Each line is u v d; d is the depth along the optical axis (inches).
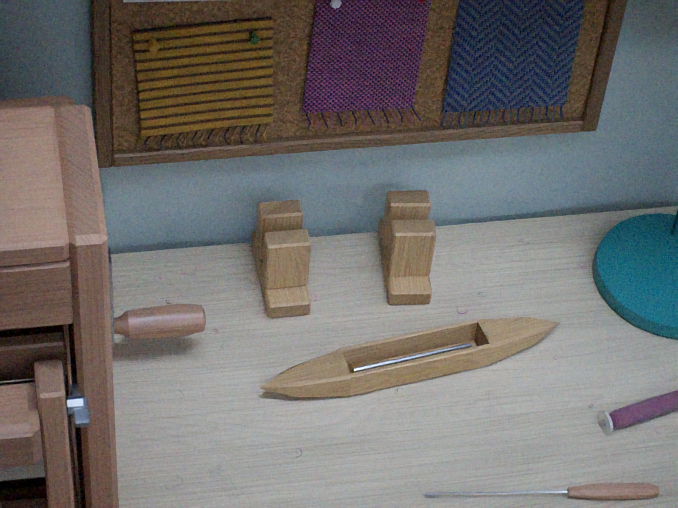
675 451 56.28
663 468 55.71
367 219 63.59
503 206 64.63
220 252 61.31
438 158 61.99
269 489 53.76
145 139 57.69
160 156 58.09
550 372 58.43
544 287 61.42
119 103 56.26
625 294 60.57
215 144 58.52
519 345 58.41
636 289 60.73
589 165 63.95
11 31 53.67
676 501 54.73
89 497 42.15
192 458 54.39
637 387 58.25
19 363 39.08
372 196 62.74
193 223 61.82
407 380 57.26
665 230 63.12
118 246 61.88
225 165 60.02
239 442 55.04
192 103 56.69
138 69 55.14
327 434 55.60
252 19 54.66
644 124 62.92
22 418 37.70
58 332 39.12
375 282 60.88
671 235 62.91
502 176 63.40
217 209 61.55
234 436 55.20
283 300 58.88
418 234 58.72
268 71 56.39
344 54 56.54
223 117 57.39
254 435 55.31
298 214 58.94
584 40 58.53
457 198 63.77
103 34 53.69
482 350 57.53
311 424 55.85
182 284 59.99
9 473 53.26
